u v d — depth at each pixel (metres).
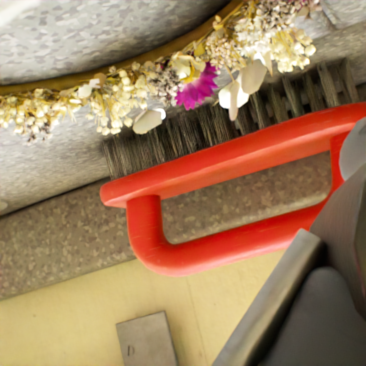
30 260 0.475
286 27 0.201
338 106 0.318
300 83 0.354
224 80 0.313
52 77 0.252
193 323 0.452
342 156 0.077
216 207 0.419
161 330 0.444
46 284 0.475
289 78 0.339
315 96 0.351
